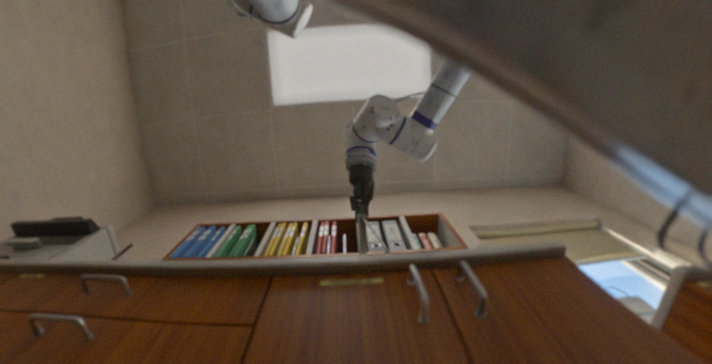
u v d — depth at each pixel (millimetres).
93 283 554
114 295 516
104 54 1919
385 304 477
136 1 2060
